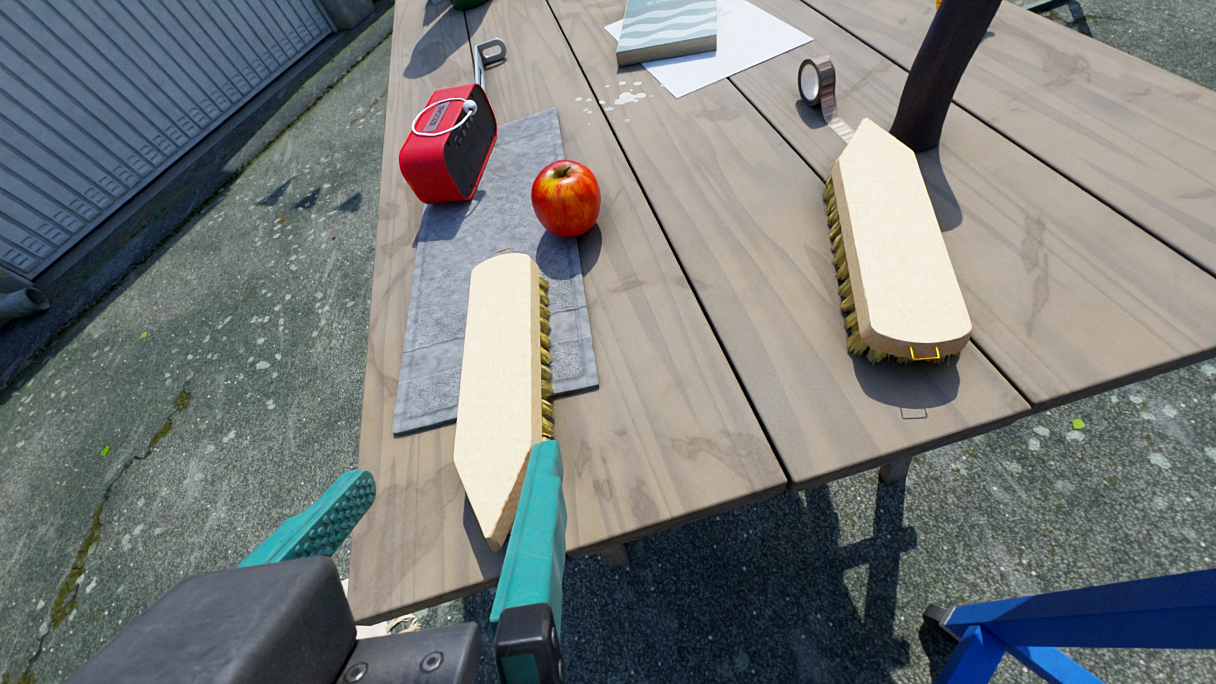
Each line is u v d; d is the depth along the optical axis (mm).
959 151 391
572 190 387
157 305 1888
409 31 866
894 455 278
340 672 89
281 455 1309
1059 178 353
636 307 378
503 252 447
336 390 1400
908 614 800
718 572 901
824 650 799
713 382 325
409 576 298
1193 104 362
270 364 1534
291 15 3069
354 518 189
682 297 372
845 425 287
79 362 1790
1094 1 1596
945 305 281
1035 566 796
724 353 345
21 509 1427
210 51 2708
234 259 1949
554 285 406
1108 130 367
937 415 278
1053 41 440
